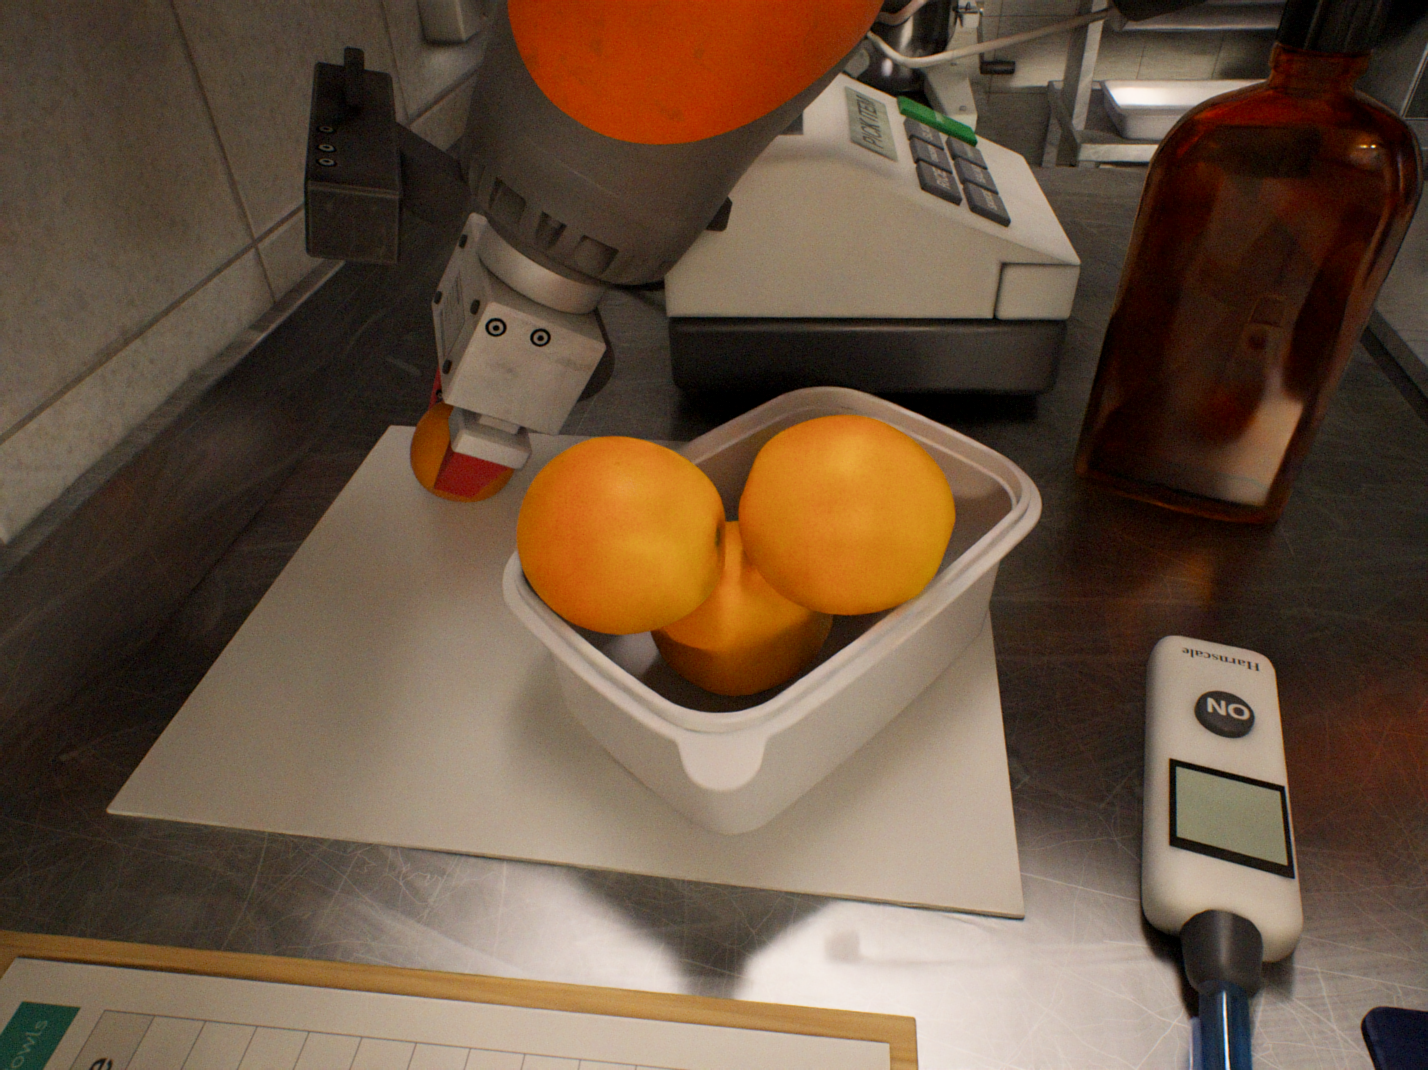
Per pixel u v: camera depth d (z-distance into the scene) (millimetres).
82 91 367
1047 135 2680
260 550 447
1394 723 349
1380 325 628
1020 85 2752
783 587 299
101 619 373
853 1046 262
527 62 324
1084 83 2306
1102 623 393
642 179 338
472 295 389
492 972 287
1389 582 406
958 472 381
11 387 344
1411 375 590
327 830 325
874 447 286
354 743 354
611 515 283
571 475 292
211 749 354
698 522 291
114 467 379
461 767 344
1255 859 281
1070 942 289
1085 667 374
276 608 412
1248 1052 263
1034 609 400
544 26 314
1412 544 425
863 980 282
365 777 342
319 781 341
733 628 326
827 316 496
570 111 324
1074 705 360
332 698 371
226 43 447
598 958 289
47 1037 271
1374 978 278
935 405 527
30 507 356
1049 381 510
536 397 399
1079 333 586
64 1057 266
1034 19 2643
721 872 308
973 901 298
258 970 286
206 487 429
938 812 323
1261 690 332
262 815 330
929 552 290
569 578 289
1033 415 516
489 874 312
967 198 475
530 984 280
